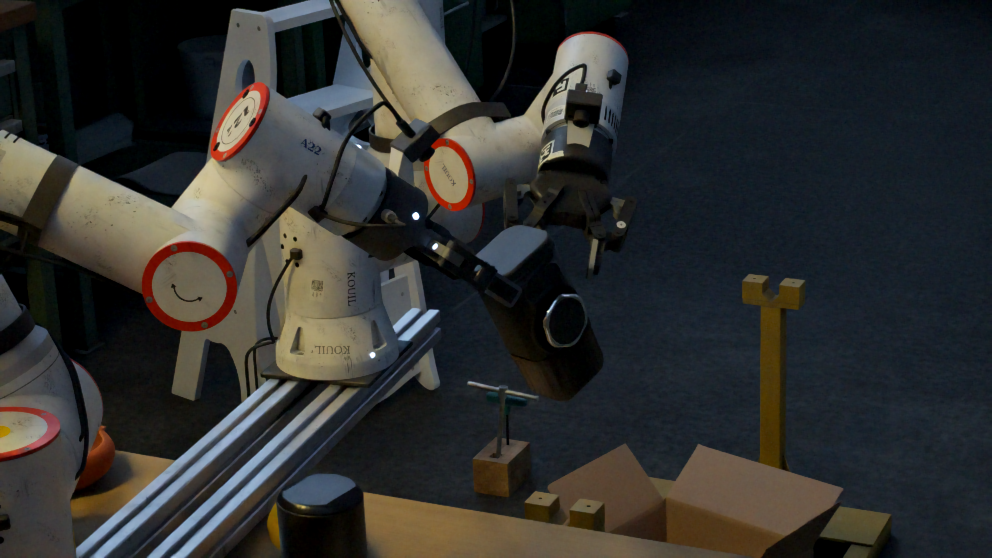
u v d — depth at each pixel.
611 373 4.606
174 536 2.092
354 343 2.451
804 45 7.444
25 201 1.700
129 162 5.715
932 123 6.411
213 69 6.041
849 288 5.055
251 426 2.352
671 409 4.403
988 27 7.596
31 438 1.795
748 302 3.871
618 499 3.632
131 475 2.332
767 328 3.872
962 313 4.864
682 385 4.524
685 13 8.017
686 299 5.030
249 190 1.805
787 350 4.691
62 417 1.893
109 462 2.298
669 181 5.949
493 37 7.347
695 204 5.736
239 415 2.379
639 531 3.649
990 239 5.356
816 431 4.265
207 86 6.066
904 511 3.902
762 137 6.340
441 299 5.101
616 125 2.166
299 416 2.369
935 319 4.835
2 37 4.318
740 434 4.266
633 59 7.348
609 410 4.412
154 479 2.320
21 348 1.900
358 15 2.259
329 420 2.362
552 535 2.150
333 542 1.783
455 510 2.215
